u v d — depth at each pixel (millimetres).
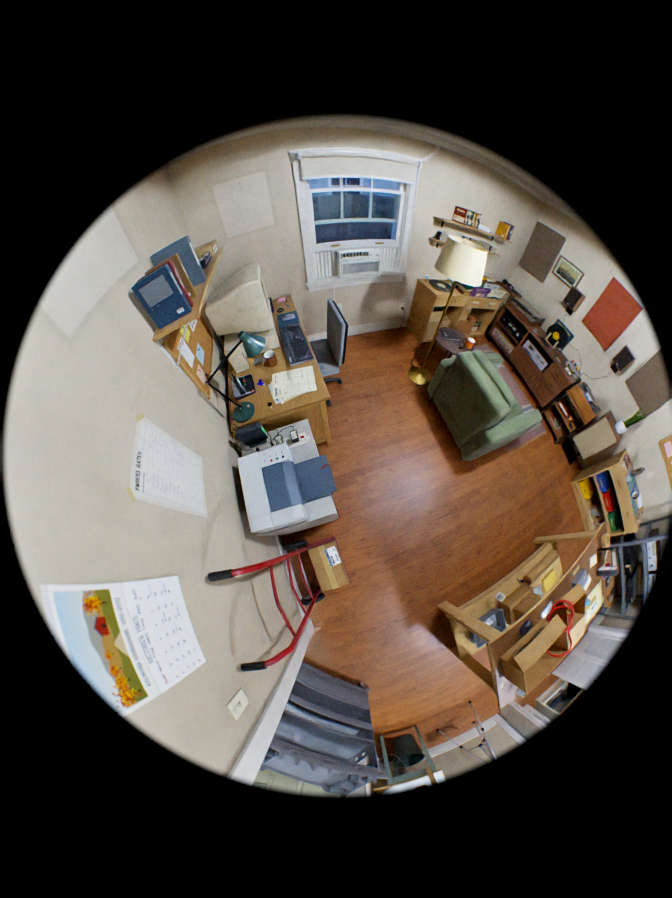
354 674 1228
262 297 1012
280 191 765
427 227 1245
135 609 256
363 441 1968
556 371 1574
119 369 392
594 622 914
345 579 1370
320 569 1398
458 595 1448
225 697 318
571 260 797
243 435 1161
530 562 1275
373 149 483
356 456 1919
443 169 594
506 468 1834
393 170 662
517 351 2051
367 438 1978
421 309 2079
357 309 2150
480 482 1797
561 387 1578
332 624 1417
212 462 946
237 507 1078
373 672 1230
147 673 174
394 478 1840
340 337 1415
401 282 1895
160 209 375
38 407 122
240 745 193
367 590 1517
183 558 519
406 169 642
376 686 1167
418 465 1875
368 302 2089
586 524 1463
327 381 2113
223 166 401
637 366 607
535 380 1945
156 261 472
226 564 756
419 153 475
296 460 1260
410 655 1275
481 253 782
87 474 256
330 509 1157
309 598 1366
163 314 530
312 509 1158
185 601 436
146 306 459
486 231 1109
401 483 1823
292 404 1246
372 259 1528
